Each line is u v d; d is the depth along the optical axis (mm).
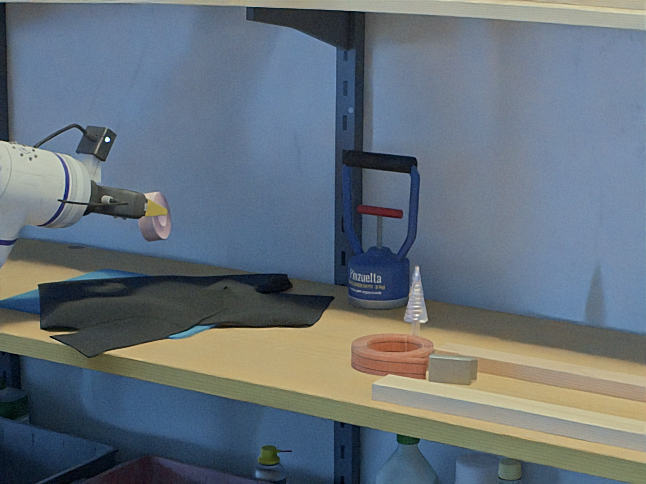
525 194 2081
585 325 2098
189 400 2486
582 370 1803
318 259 2279
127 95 2360
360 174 2188
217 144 2304
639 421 1634
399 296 2120
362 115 2159
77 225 2493
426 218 2168
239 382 1802
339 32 2082
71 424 2638
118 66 2352
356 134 2156
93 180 2007
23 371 2658
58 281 2209
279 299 2129
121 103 2371
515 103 2045
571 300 2097
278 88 2220
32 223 1928
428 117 2116
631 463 1583
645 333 2058
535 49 2005
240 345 1934
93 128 2004
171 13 2272
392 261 2105
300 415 2384
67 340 1930
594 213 2040
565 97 2007
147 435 2556
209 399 2465
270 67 2216
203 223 2363
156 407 2527
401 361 1810
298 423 2391
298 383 1791
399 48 2103
